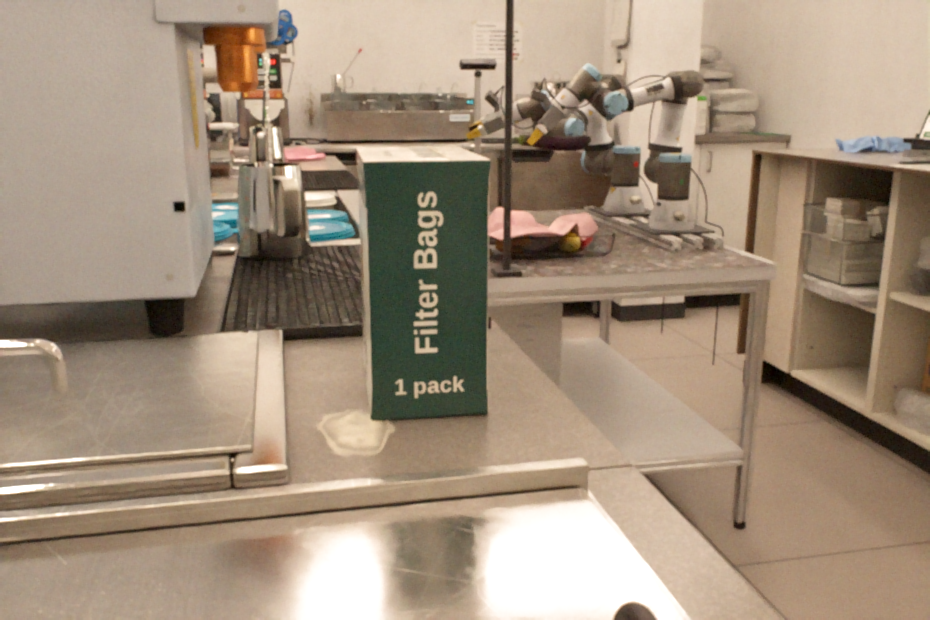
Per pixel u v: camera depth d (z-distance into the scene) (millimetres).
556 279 1971
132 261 728
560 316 2530
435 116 4161
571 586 359
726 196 4394
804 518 2317
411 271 545
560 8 4777
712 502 2407
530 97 2468
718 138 4275
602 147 2772
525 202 4107
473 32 4707
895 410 2767
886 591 1978
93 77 688
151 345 679
